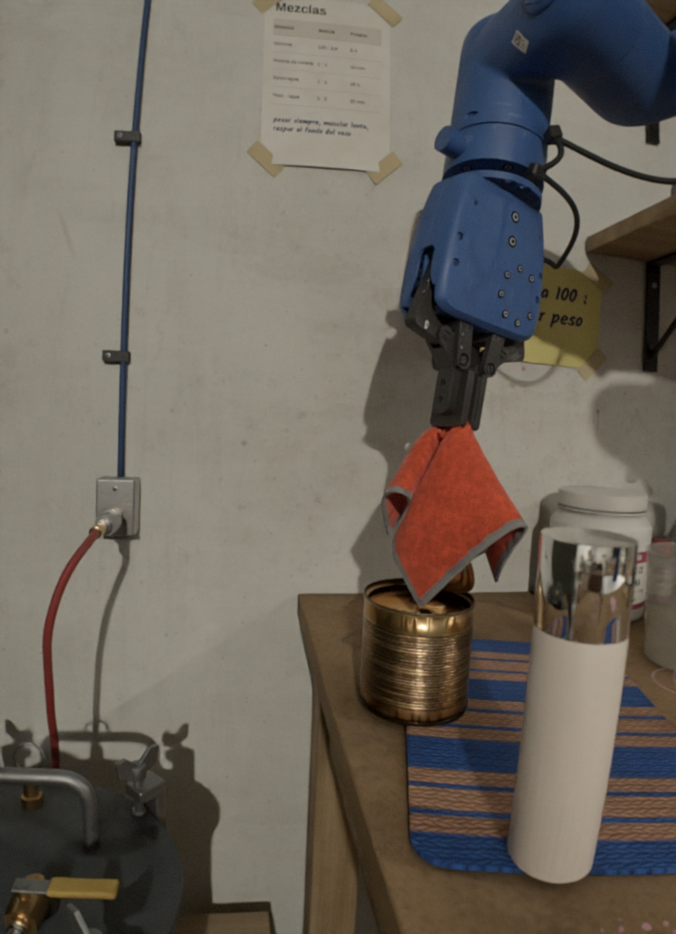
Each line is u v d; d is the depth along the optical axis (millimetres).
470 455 365
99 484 571
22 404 583
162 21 578
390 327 636
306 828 659
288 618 639
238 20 590
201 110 591
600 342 675
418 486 383
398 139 624
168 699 625
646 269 675
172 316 601
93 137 576
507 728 356
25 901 287
